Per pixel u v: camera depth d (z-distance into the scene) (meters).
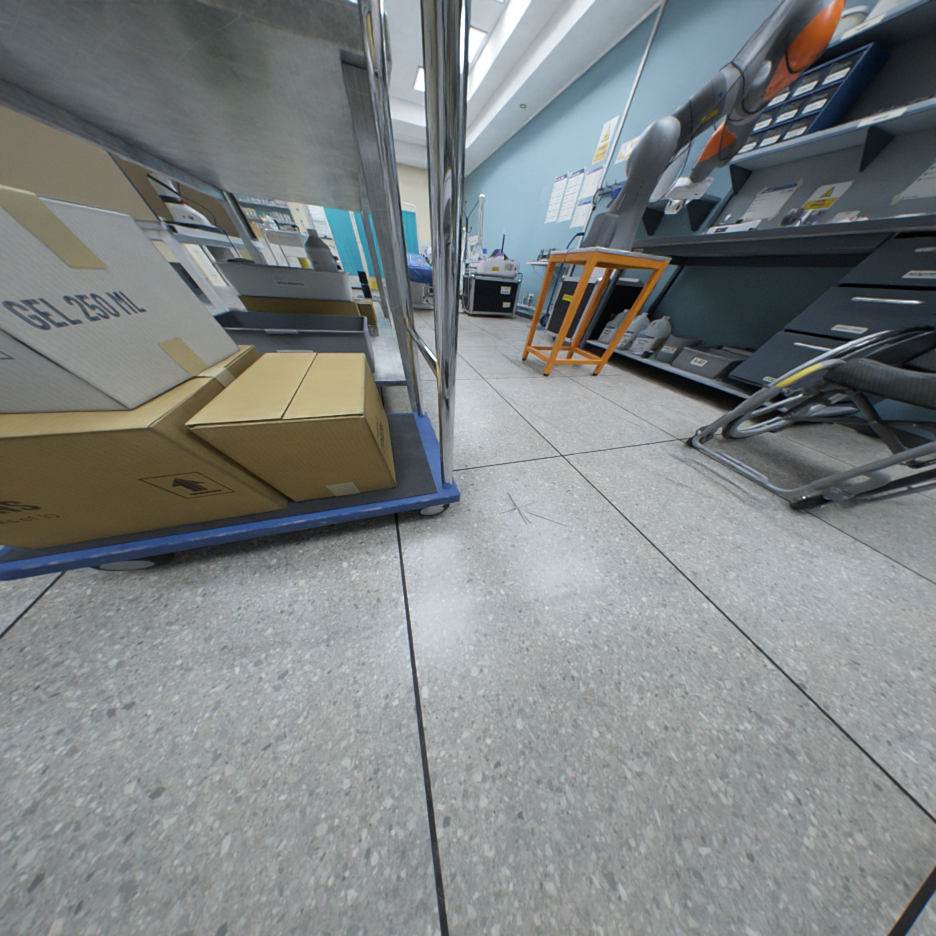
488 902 0.244
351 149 0.591
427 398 1.190
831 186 1.187
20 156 0.996
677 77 1.634
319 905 0.236
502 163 3.629
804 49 0.730
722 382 1.406
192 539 0.378
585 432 1.041
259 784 0.287
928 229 0.758
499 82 2.701
